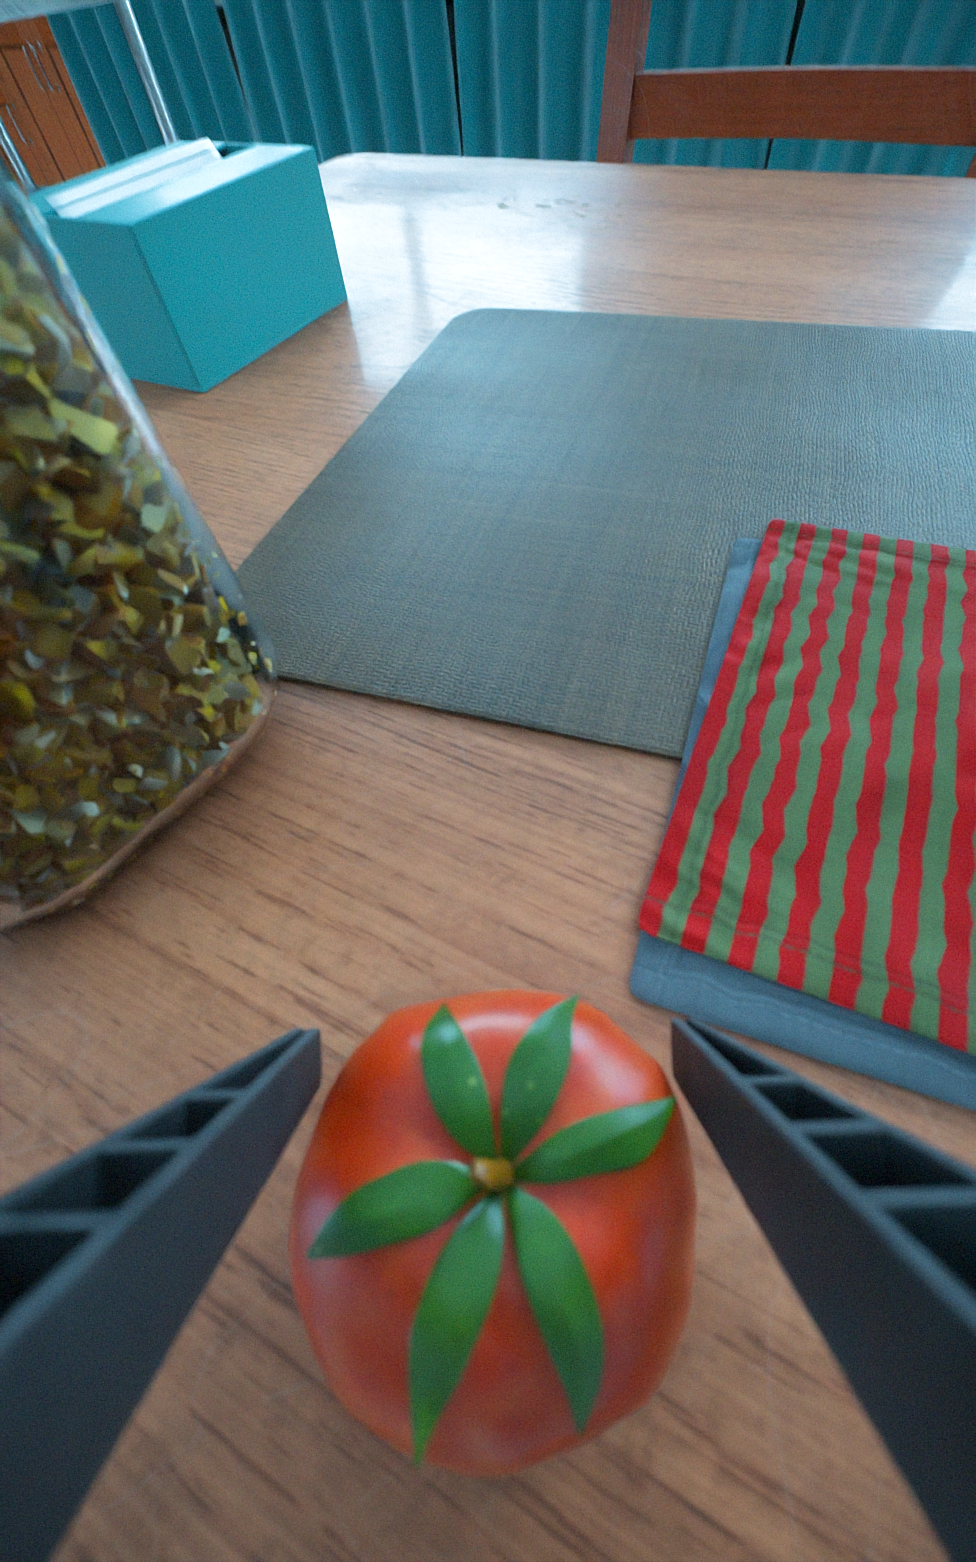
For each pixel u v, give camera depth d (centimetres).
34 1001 12.7
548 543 20.1
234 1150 6.2
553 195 42.5
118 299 26.3
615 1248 6.6
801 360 26.2
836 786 14.0
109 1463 8.8
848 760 14.3
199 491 23.6
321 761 15.8
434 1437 6.2
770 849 13.4
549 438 23.8
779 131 59.0
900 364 25.4
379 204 43.9
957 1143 10.4
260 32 190.2
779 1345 9.1
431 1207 6.7
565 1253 6.4
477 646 17.6
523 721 15.9
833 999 11.6
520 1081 7.4
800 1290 5.3
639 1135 7.2
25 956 13.3
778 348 26.9
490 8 166.5
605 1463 8.5
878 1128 5.6
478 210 41.6
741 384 25.3
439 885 13.6
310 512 22.0
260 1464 8.7
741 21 146.9
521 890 13.5
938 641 16.3
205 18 195.8
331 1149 7.5
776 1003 11.7
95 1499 8.7
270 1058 8.3
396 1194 6.7
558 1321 6.0
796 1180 5.3
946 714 14.9
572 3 158.6
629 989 12.1
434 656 17.5
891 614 17.0
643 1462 8.5
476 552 20.1
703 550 19.4
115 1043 12.2
